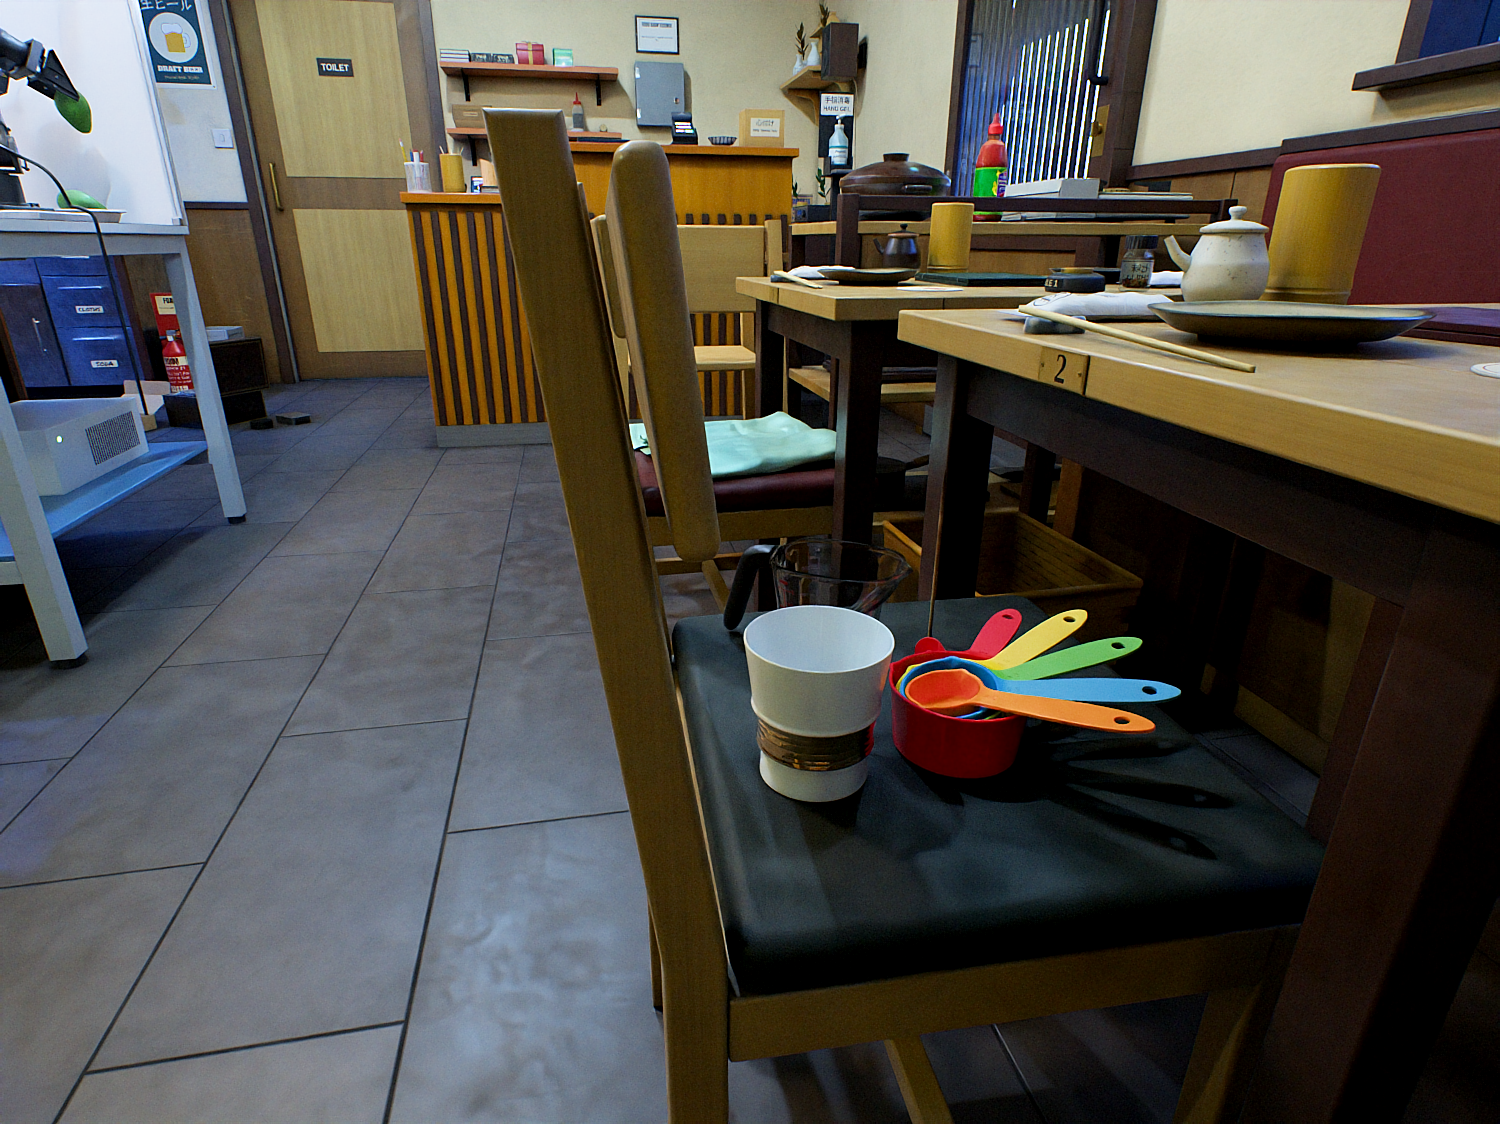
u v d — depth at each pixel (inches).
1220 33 73.18
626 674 13.24
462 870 42.08
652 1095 31.02
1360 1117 15.76
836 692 18.11
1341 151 60.57
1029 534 65.13
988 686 21.54
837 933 16.06
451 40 168.57
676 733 13.82
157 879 41.42
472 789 48.30
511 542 87.92
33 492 58.05
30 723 54.74
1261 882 17.43
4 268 148.18
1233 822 18.98
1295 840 18.42
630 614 12.88
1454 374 16.21
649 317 10.83
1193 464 18.82
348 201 177.86
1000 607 30.14
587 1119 30.16
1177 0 77.92
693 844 14.68
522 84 173.74
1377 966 14.47
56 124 79.17
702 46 177.73
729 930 16.56
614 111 178.87
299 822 45.51
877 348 40.90
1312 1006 15.91
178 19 158.79
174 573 79.46
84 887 40.90
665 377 11.11
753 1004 16.40
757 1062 32.28
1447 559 12.83
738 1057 16.87
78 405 80.18
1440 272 54.17
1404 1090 15.70
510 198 10.53
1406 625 13.55
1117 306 26.34
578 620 69.88
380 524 93.37
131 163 81.44
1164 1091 31.22
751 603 73.27
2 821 45.52
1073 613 23.57
